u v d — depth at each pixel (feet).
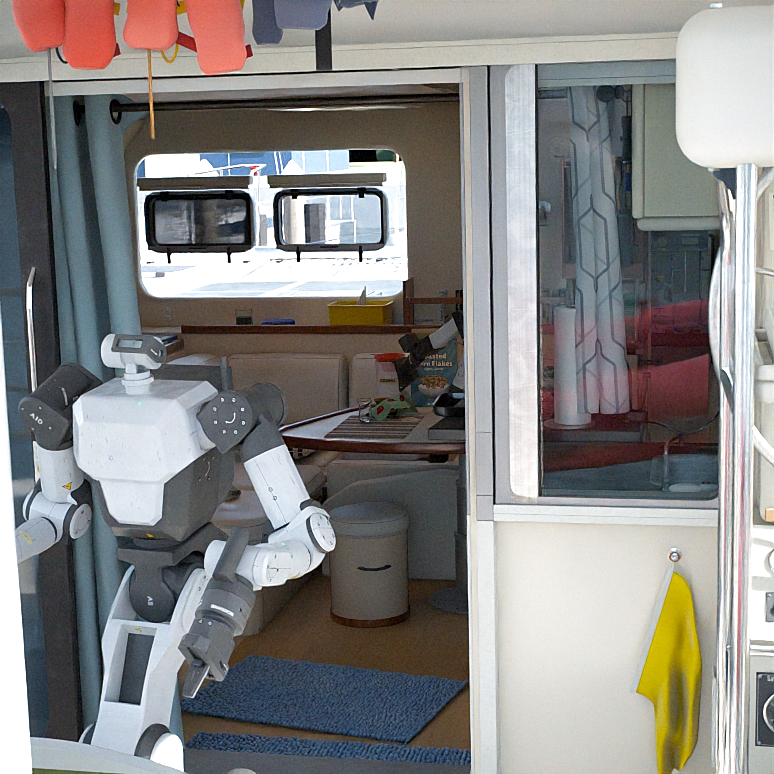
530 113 10.680
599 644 11.362
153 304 23.863
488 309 10.938
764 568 10.061
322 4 8.599
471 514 11.395
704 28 5.655
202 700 15.865
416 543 20.145
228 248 23.361
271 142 23.049
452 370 19.878
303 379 22.280
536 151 10.728
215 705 15.740
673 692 11.176
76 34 8.897
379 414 19.104
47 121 12.215
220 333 22.959
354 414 19.576
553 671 11.470
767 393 5.977
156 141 23.412
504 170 10.783
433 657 17.171
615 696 11.404
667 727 11.146
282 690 16.097
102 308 12.910
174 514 9.733
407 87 18.472
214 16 8.721
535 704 11.542
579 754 11.537
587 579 11.298
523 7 10.700
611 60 10.480
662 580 11.184
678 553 10.981
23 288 11.674
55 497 10.467
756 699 10.172
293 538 9.330
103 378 12.967
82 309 12.488
